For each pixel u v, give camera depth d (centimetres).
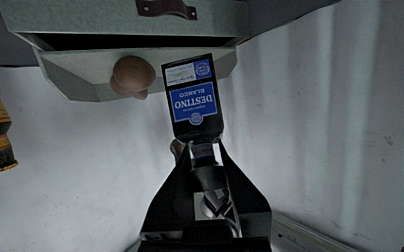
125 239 52.3
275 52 42.3
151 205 9.7
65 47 23.4
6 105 32.2
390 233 35.0
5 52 26.2
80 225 42.8
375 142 33.2
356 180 37.4
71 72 23.7
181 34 18.9
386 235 35.6
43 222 36.5
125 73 19.2
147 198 59.1
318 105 38.1
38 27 12.5
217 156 73.3
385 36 28.5
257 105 50.6
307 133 41.6
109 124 47.5
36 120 36.3
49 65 17.2
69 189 40.8
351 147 35.8
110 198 48.6
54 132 38.1
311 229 47.6
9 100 32.8
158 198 10.1
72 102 41.1
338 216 41.7
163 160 64.7
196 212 178.8
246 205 8.2
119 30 15.5
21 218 34.3
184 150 14.4
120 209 50.8
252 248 7.0
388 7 27.4
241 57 51.2
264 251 6.8
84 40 25.9
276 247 22.3
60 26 13.2
